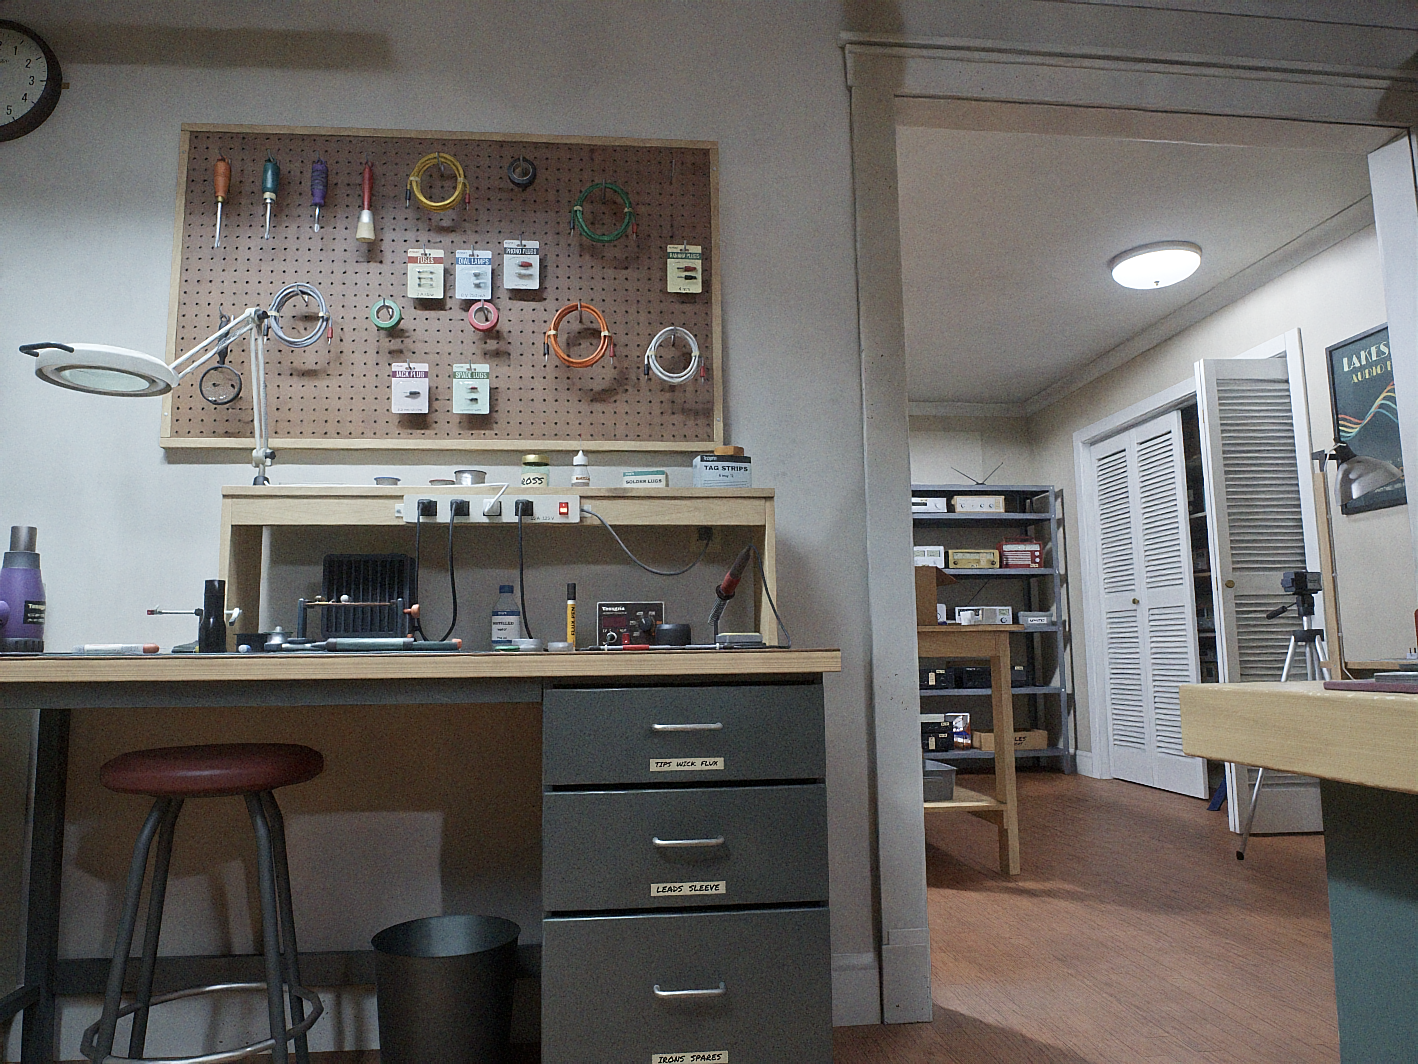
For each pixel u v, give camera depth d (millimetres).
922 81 2240
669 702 1423
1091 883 3102
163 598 1941
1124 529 5448
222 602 1432
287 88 2102
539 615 2014
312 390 2005
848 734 2048
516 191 2104
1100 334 5067
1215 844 3664
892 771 2029
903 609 2075
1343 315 3714
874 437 2118
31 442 1952
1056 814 4404
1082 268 4178
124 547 1945
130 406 1982
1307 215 3665
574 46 2183
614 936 1373
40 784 1792
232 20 2109
